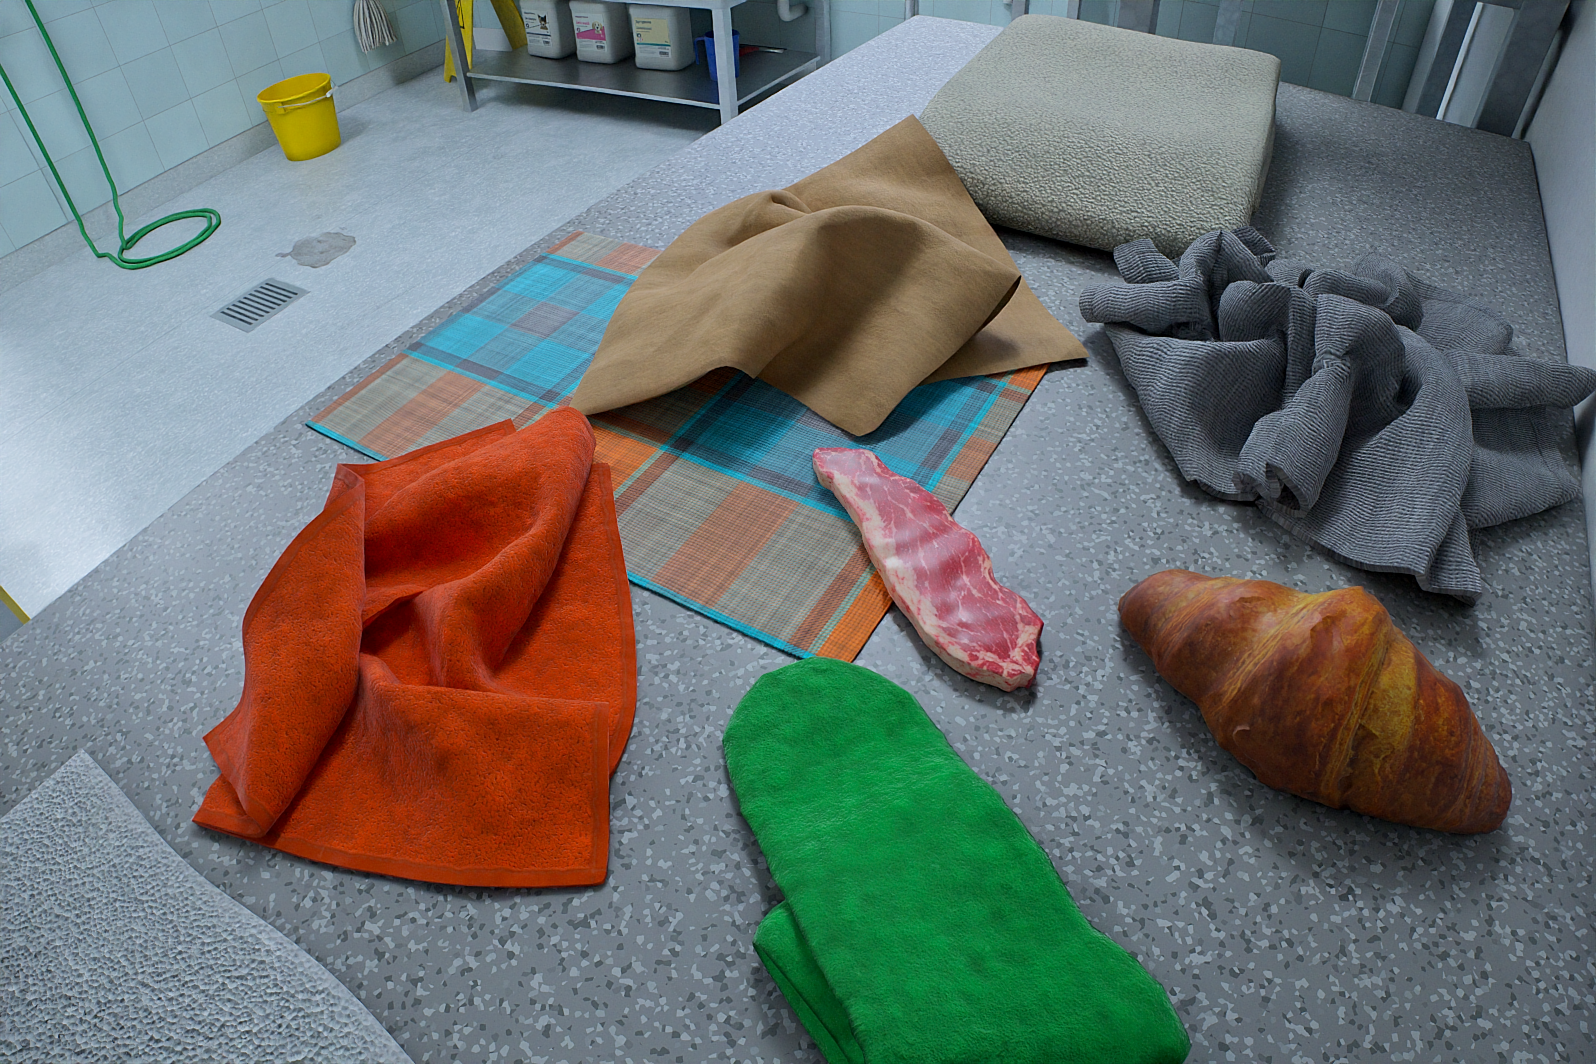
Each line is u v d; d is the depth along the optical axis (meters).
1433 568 0.344
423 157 3.046
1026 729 0.324
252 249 2.641
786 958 0.252
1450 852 0.276
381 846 0.295
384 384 0.487
